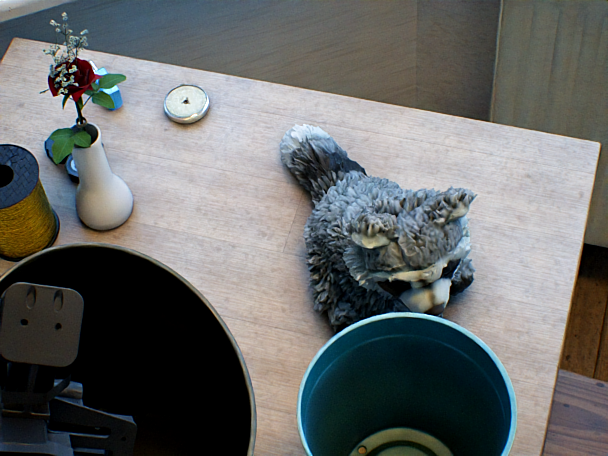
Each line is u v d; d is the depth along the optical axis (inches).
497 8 72.03
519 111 71.83
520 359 49.75
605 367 81.83
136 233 54.07
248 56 72.36
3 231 51.93
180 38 69.38
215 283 52.48
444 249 44.73
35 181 50.97
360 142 56.04
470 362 44.00
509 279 51.77
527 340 50.19
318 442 45.19
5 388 30.18
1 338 29.35
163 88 58.39
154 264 39.38
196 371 43.10
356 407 46.78
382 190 49.19
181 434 44.13
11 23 64.43
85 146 49.87
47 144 56.06
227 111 57.43
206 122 57.15
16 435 29.07
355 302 49.14
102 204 53.06
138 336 43.14
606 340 82.91
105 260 40.23
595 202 76.80
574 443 60.01
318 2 70.73
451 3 72.73
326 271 50.24
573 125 71.18
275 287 52.21
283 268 52.69
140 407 45.12
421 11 73.96
